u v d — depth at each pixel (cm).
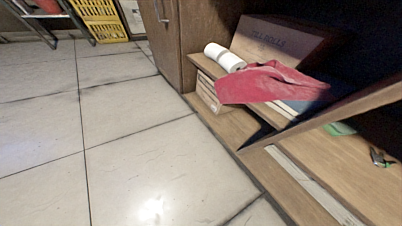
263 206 47.8
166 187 49.4
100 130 64.1
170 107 79.5
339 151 31.8
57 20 123.8
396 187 26.8
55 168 50.7
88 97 79.4
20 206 42.1
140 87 90.7
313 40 31.1
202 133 68.1
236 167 57.1
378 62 41.1
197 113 78.0
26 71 92.3
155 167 54.1
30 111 68.5
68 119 67.0
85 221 40.9
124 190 47.6
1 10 105.0
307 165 28.5
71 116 68.5
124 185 48.7
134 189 48.0
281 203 41.7
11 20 111.5
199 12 39.7
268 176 47.3
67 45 126.9
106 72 100.1
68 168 51.1
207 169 55.4
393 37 36.8
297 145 32.0
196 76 66.8
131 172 52.0
